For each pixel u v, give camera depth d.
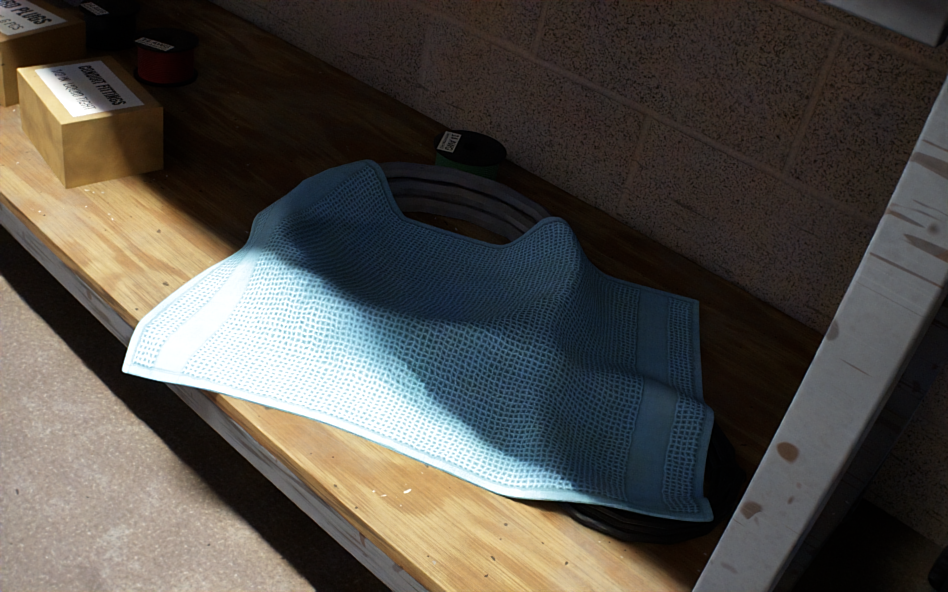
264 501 1.027
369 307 0.892
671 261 1.191
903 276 0.388
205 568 0.937
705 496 0.845
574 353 0.939
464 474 0.814
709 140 1.178
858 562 1.100
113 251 0.998
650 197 1.266
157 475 1.028
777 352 1.062
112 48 1.442
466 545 0.751
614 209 1.312
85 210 1.054
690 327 1.068
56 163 1.088
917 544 1.142
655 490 0.836
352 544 0.781
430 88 1.467
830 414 0.435
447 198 1.174
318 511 0.799
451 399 0.879
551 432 0.841
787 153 1.109
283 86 1.431
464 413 0.874
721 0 1.095
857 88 1.023
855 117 1.037
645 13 1.170
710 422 0.891
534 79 1.325
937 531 1.141
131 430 1.076
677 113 1.191
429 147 1.340
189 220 1.075
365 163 1.132
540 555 0.756
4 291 1.241
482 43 1.365
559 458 0.814
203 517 0.992
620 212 1.312
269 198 1.146
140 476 1.021
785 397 0.993
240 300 0.944
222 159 1.208
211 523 0.987
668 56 1.171
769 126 1.112
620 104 1.245
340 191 1.091
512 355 0.900
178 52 1.345
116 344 1.196
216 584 0.924
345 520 0.775
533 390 0.881
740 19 1.088
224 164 1.198
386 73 1.521
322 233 1.034
